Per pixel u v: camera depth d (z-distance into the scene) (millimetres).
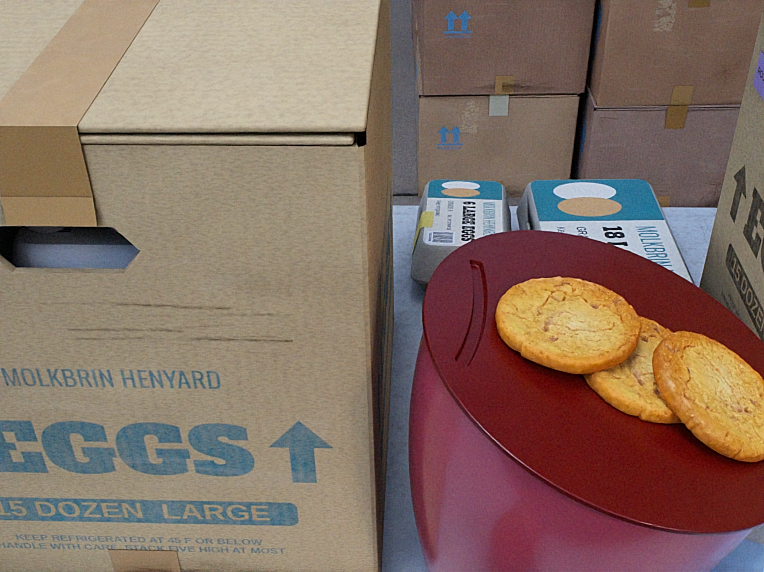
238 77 499
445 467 524
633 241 916
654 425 515
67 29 559
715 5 2144
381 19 605
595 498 461
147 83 496
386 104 695
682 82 2256
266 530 636
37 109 472
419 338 912
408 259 1020
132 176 474
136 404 569
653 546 480
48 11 585
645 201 975
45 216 487
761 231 779
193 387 559
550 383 518
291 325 528
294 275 507
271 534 639
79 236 537
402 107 2992
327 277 507
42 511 633
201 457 595
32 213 486
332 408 565
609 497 464
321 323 526
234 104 473
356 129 454
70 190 479
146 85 494
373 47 529
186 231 493
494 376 509
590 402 515
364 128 454
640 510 464
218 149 463
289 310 521
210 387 559
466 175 2501
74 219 487
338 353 539
